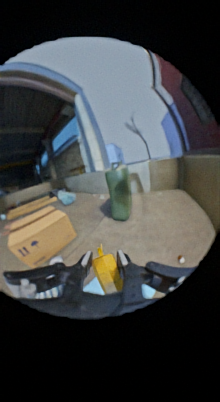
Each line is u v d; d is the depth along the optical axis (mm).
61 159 4030
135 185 787
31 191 2128
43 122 3599
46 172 6453
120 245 254
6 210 1021
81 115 1890
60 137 3801
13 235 173
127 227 364
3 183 7478
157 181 583
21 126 2847
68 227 379
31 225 284
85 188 1402
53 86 1010
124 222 421
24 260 111
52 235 285
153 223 283
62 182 1964
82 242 343
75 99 1787
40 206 1102
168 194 437
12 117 1747
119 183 406
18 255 106
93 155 2058
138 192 773
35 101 1722
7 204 1342
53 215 393
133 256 159
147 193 665
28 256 139
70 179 1661
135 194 767
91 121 1907
